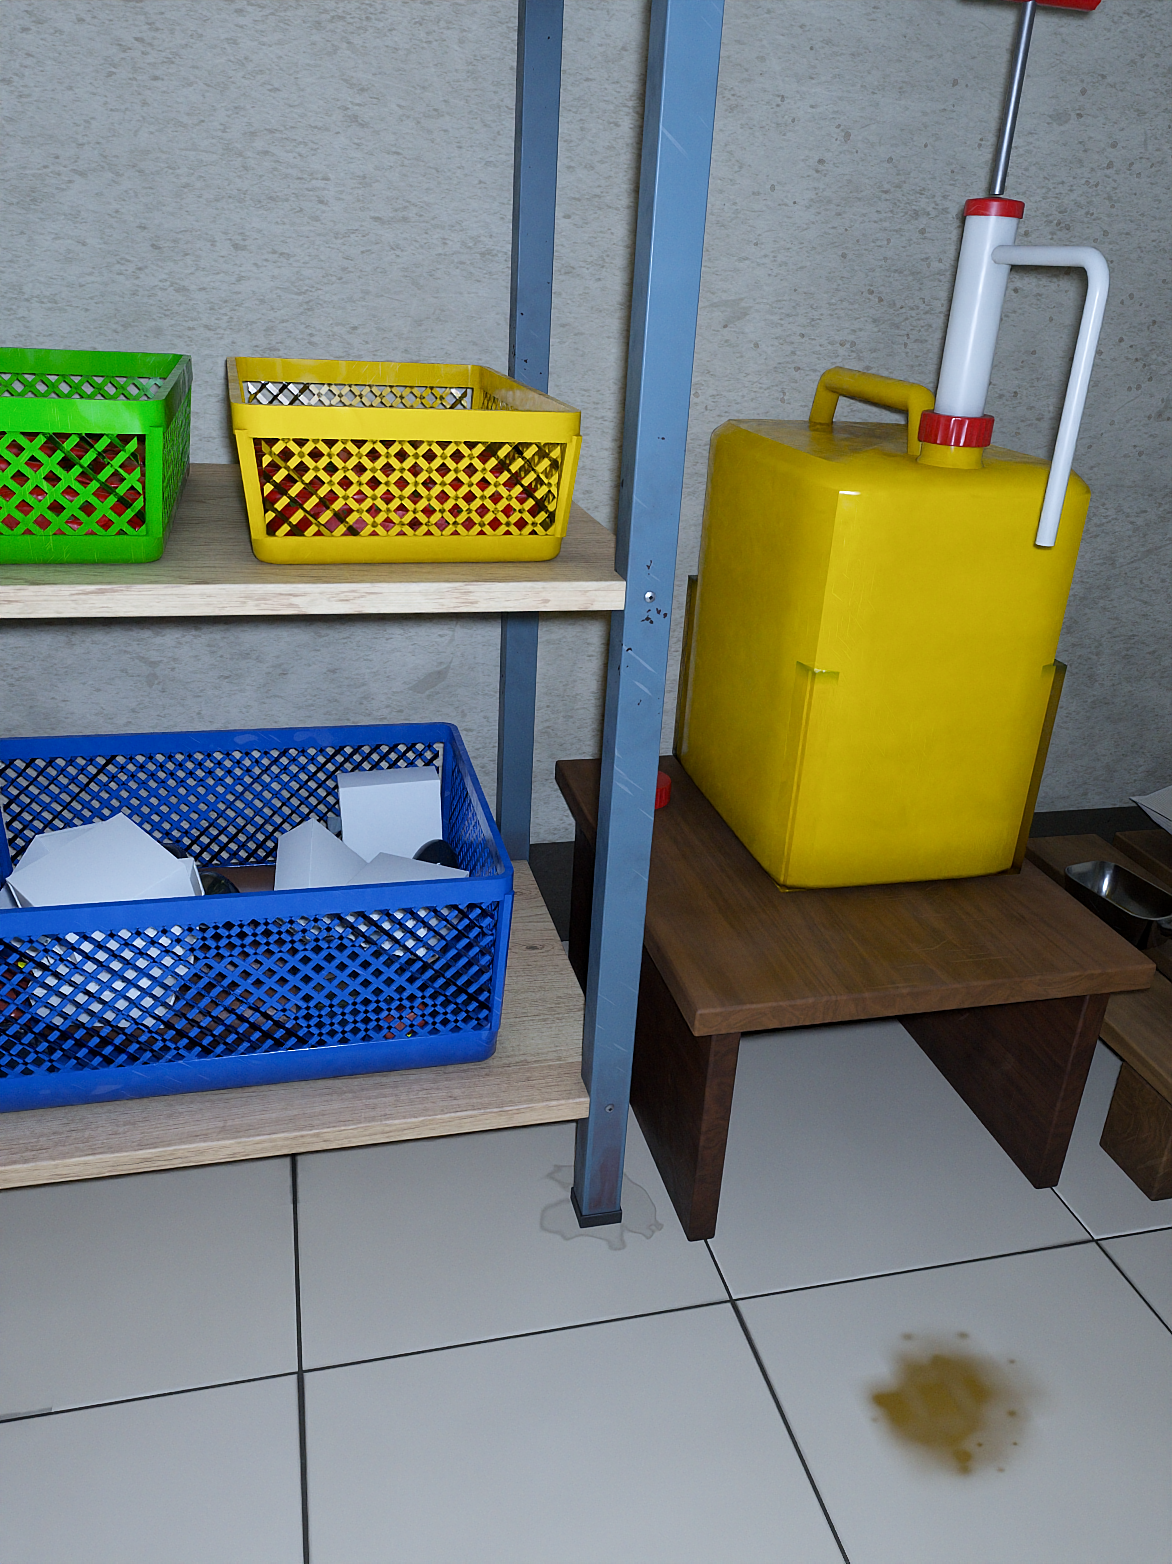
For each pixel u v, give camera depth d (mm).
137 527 681
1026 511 847
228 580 653
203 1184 917
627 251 1009
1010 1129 992
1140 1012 1012
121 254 919
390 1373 773
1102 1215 941
